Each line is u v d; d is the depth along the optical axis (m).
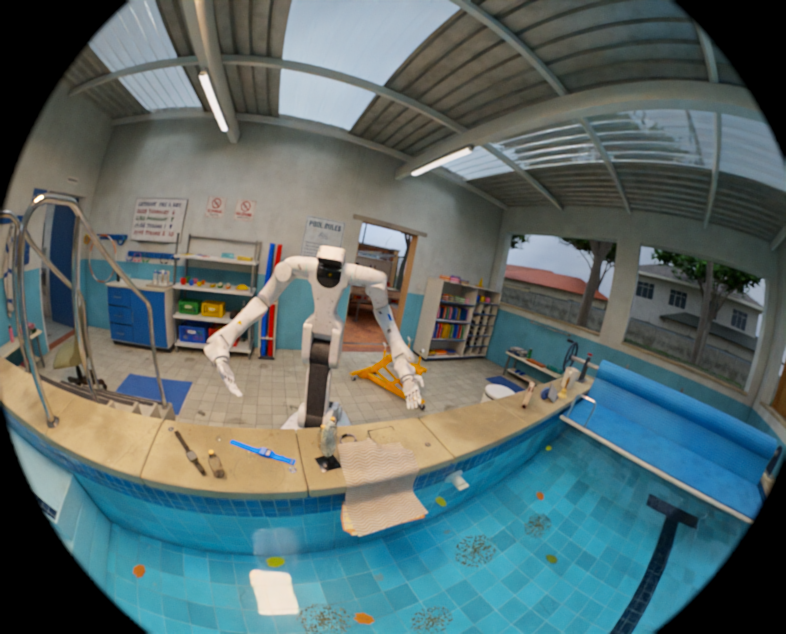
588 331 2.947
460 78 1.351
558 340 3.440
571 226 3.272
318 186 2.977
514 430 0.998
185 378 1.807
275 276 1.043
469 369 4.053
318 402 1.199
